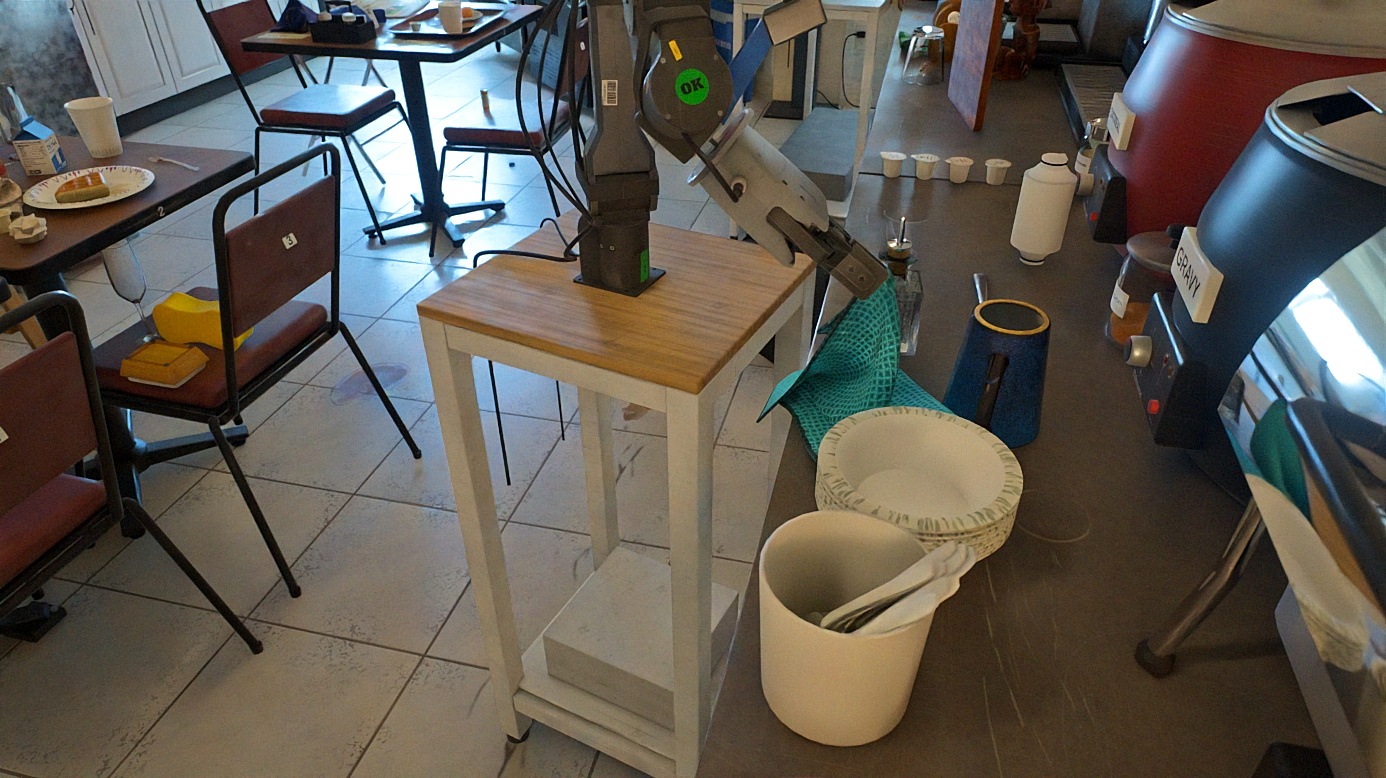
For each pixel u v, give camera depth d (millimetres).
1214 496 728
